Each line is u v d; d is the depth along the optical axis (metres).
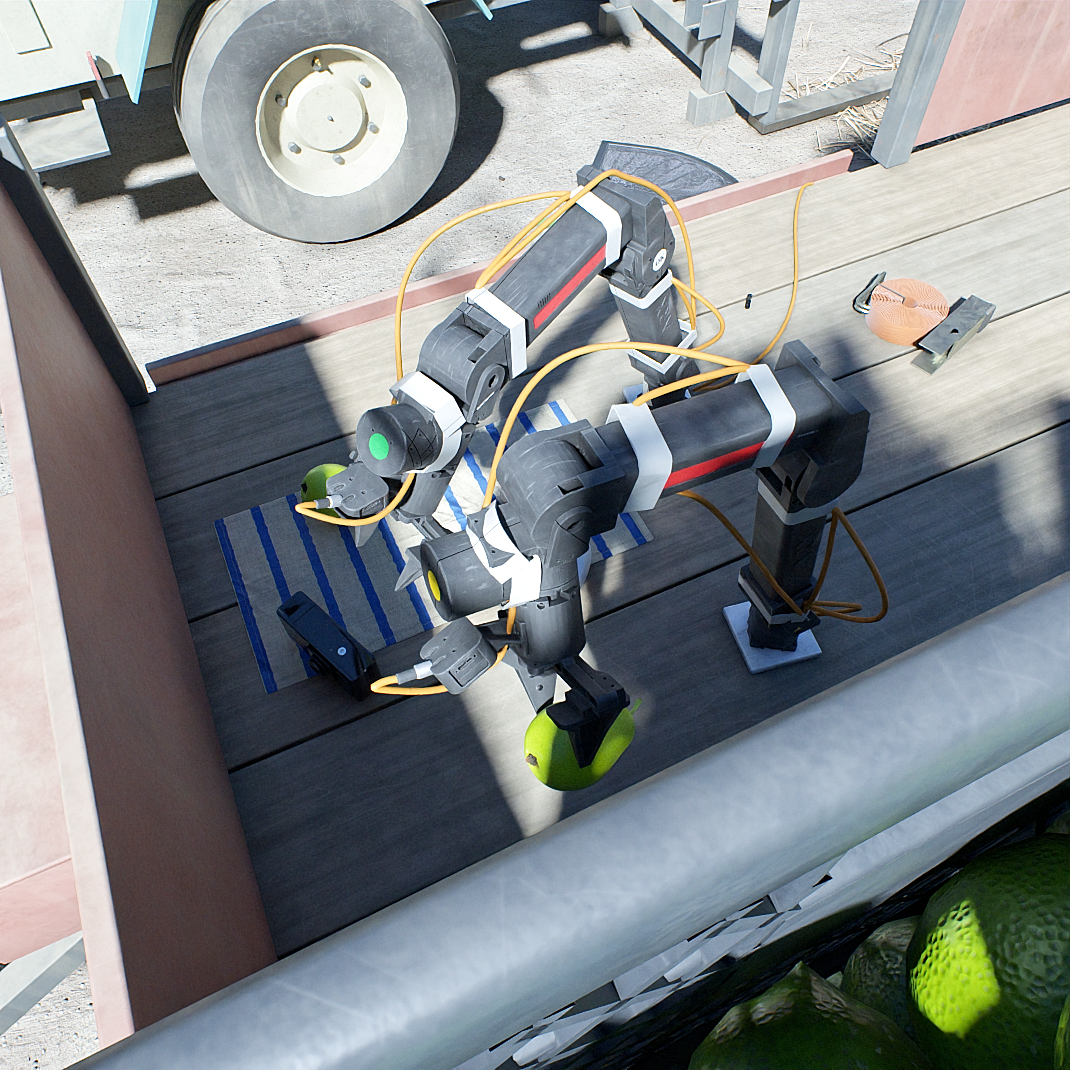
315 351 1.370
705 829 0.072
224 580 1.133
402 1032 0.065
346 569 1.138
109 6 2.131
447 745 1.002
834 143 2.920
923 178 1.601
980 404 1.286
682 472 0.643
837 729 0.077
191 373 1.410
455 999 0.066
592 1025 0.117
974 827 0.159
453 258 2.614
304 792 0.974
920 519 1.171
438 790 0.973
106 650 0.694
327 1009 0.065
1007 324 1.381
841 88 3.027
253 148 2.305
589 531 0.623
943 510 1.179
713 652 1.064
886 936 0.266
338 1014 0.065
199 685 1.012
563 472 0.599
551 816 0.955
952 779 0.090
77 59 2.185
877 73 3.163
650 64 3.222
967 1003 0.172
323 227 2.549
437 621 1.093
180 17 2.211
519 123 3.019
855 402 0.664
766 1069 0.192
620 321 1.399
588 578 1.126
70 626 0.628
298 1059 0.064
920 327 1.330
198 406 1.307
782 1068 0.190
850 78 3.128
